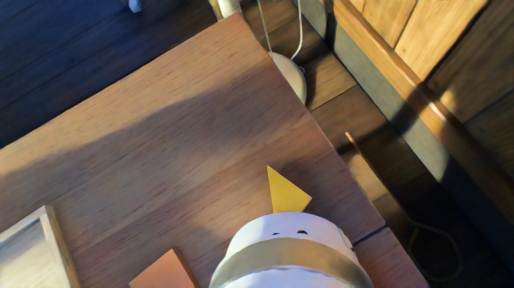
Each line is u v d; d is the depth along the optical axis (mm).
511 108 522
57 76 1334
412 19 629
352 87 1050
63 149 306
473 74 559
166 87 304
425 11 584
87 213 279
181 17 1293
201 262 245
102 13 1393
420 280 212
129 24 1340
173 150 281
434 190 896
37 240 275
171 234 257
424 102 708
